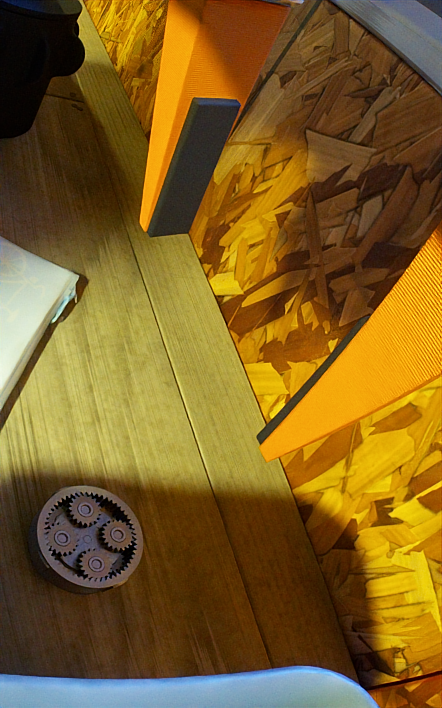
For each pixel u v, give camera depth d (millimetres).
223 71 81
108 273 362
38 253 345
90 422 280
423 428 240
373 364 55
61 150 434
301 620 249
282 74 353
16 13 324
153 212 102
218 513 276
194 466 291
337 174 306
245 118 388
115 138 488
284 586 261
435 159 243
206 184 99
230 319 389
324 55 316
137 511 257
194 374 339
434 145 244
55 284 316
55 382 287
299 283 331
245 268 379
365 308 283
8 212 357
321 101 319
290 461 322
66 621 202
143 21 559
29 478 243
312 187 325
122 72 595
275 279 351
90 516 226
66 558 212
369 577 251
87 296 340
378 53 275
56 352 300
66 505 239
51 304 305
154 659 204
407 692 203
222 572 252
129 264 378
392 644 224
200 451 302
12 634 187
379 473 260
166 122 89
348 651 243
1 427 254
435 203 244
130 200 432
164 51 83
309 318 321
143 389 312
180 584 238
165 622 220
